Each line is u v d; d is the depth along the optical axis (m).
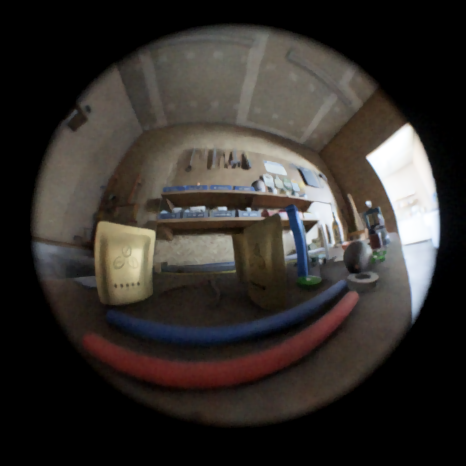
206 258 0.544
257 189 0.579
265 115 0.863
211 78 0.373
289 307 0.088
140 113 0.494
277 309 0.087
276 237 0.105
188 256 0.528
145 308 0.077
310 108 0.606
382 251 0.094
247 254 0.156
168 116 0.707
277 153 0.967
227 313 0.093
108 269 0.065
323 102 0.444
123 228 0.099
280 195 0.557
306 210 0.707
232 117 0.907
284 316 0.061
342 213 0.942
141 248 0.118
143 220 0.505
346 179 0.966
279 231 0.102
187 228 0.544
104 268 0.061
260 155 0.853
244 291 0.157
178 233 0.550
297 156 1.065
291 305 0.091
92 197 0.351
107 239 0.073
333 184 1.116
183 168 0.656
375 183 0.518
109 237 0.077
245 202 0.624
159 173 0.612
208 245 0.566
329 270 0.164
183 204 0.569
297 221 0.184
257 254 0.127
